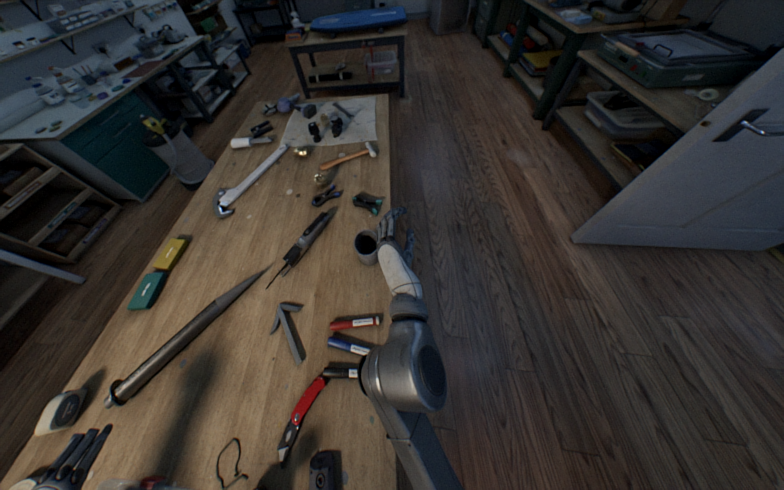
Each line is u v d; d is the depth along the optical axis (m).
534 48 2.669
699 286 1.221
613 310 1.201
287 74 3.727
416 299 0.393
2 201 1.566
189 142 2.111
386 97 1.428
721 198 1.048
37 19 1.963
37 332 1.510
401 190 1.891
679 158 0.898
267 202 0.990
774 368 0.999
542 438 0.954
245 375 0.606
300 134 1.286
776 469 0.839
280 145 1.242
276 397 0.570
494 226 1.585
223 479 0.493
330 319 0.667
